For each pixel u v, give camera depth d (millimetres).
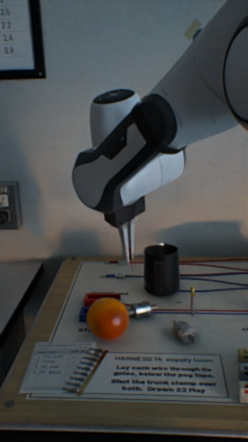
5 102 1181
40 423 711
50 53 1138
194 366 800
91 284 1100
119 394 739
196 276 1124
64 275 1152
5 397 743
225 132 1162
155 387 752
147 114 565
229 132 1161
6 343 1268
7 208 1218
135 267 1182
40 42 1121
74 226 1267
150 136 570
